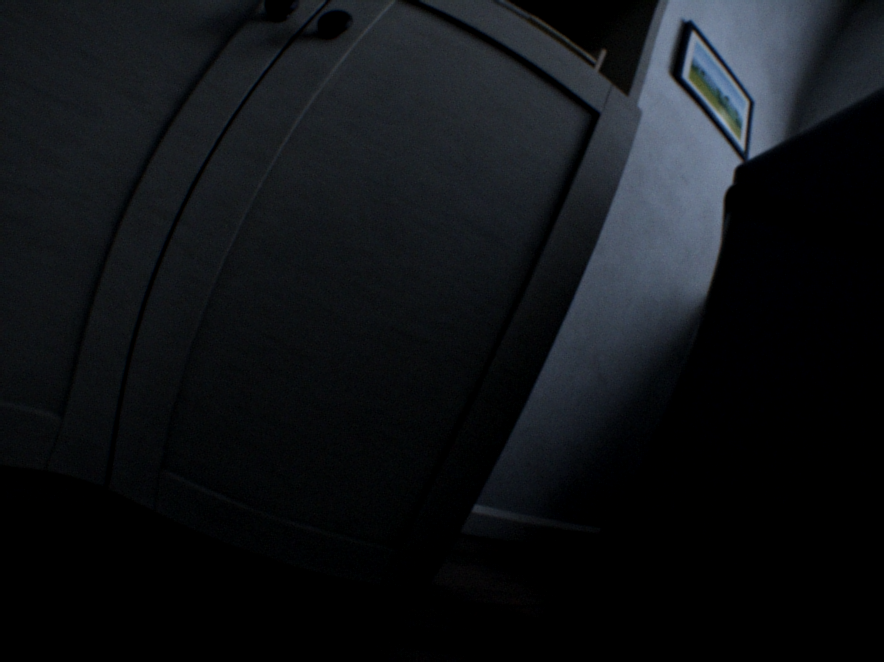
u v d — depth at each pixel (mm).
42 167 261
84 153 270
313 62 334
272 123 334
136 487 326
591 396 962
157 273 317
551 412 927
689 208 1006
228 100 312
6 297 265
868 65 1154
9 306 267
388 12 354
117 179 287
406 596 554
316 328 388
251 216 350
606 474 1025
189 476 357
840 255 256
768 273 294
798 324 269
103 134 273
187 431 353
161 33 276
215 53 299
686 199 998
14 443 277
